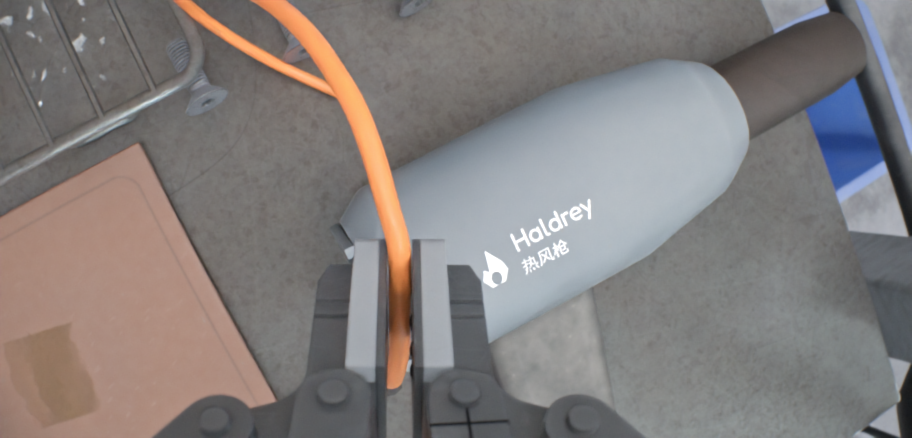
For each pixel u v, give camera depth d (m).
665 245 0.352
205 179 0.305
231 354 0.307
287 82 0.309
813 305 0.375
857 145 0.921
